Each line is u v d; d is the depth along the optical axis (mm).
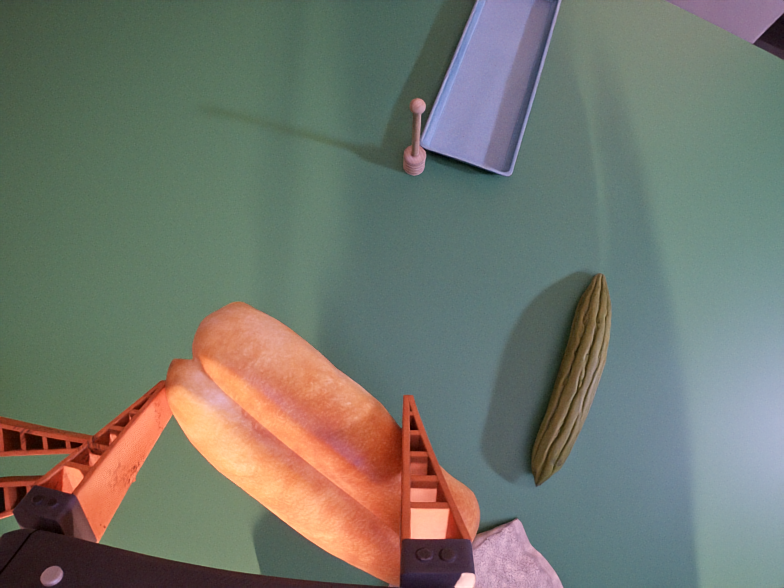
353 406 185
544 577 368
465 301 437
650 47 500
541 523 397
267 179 461
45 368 421
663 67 494
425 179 461
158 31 502
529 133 472
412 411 187
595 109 479
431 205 455
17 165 468
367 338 430
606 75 489
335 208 455
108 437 162
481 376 424
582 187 461
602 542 392
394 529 179
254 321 191
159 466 405
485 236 450
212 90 482
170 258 444
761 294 440
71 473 139
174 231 450
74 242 448
